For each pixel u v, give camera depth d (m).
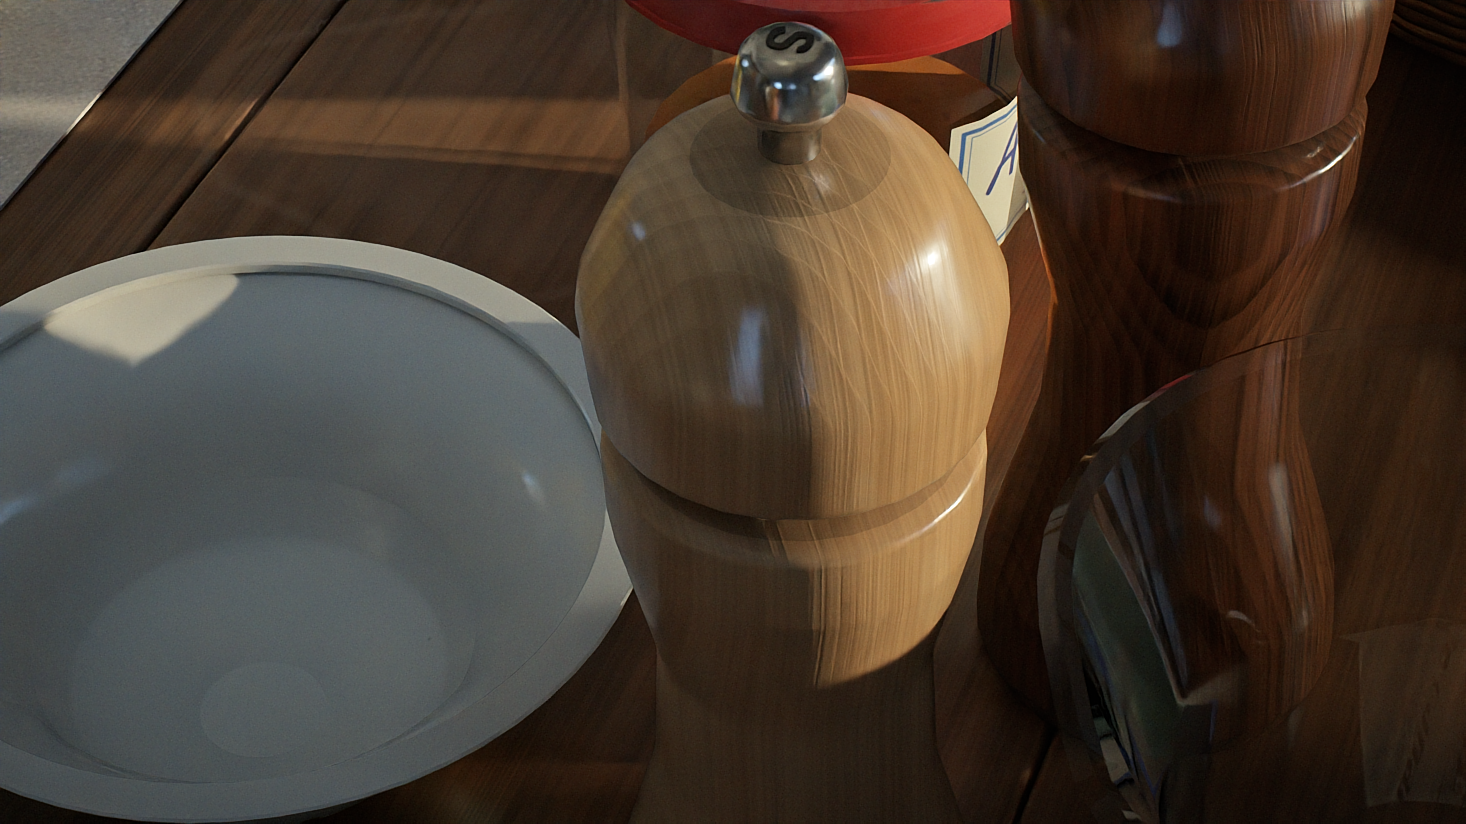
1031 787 0.554
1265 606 0.540
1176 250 0.496
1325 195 0.497
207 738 0.566
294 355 0.587
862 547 0.436
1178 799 0.546
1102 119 0.487
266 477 0.589
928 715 0.475
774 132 0.421
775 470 0.424
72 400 0.579
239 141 0.703
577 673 0.576
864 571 0.437
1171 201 0.491
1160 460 0.527
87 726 0.559
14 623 0.558
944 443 0.429
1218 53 0.473
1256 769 0.550
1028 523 0.549
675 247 0.422
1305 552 0.544
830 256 0.416
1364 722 0.557
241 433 0.587
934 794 0.485
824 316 0.416
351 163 0.695
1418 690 0.561
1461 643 0.569
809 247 0.417
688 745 0.473
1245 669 0.542
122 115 0.714
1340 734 0.555
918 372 0.420
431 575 0.575
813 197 0.421
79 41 0.733
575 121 0.702
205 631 0.580
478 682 0.525
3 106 0.716
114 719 0.562
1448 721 0.556
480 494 0.567
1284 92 0.478
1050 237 0.514
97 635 0.575
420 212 0.681
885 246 0.418
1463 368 0.625
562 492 0.551
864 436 0.420
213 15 0.741
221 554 0.588
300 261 0.588
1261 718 0.549
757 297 0.416
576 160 0.691
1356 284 0.646
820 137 0.426
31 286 0.669
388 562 0.583
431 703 0.558
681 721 0.473
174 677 0.573
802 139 0.423
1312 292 0.644
